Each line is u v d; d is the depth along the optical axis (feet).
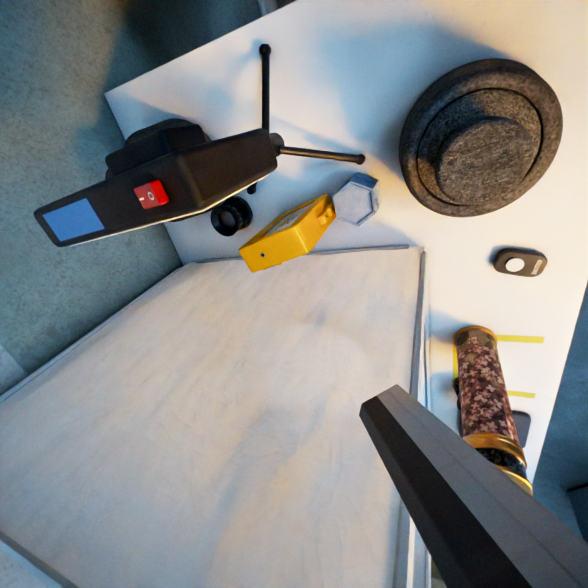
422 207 1.243
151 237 1.766
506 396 1.140
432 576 2.229
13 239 1.190
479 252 1.256
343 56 1.070
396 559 0.449
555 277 1.201
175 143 0.592
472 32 0.921
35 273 1.255
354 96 1.123
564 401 4.307
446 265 1.336
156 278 1.796
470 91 0.811
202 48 1.226
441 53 0.972
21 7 1.216
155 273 1.790
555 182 1.041
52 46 1.314
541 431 1.629
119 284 1.587
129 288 1.638
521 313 1.328
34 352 1.251
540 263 1.162
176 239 1.867
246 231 1.638
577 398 4.207
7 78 1.175
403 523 0.480
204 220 1.705
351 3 0.987
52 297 1.310
